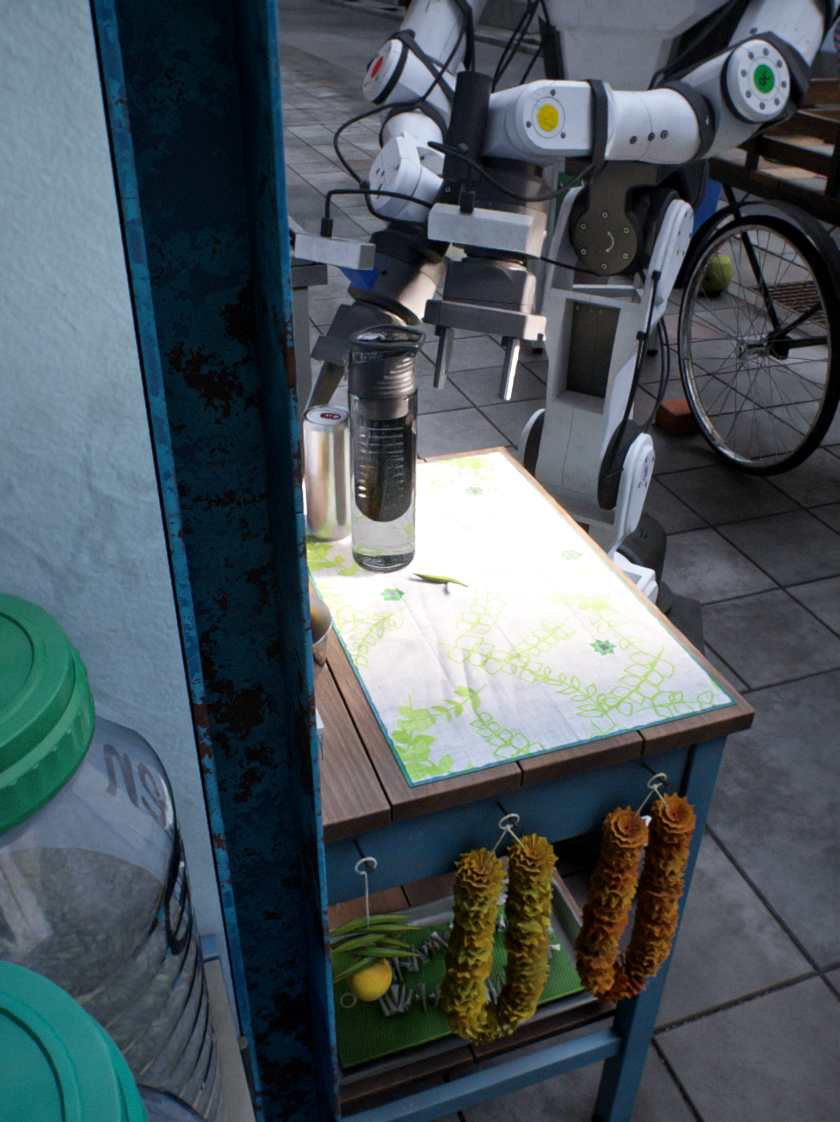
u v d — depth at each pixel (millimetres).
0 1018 234
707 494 2773
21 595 460
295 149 6834
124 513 456
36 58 352
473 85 912
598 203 1346
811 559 2494
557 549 1122
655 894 963
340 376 1098
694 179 1436
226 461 513
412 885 1351
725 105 1004
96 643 487
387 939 857
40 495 438
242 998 675
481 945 902
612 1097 1250
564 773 853
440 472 1274
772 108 1002
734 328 3913
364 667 943
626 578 1077
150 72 409
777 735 1952
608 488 1497
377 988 870
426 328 3860
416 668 943
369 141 7111
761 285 2756
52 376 413
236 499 527
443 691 915
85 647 486
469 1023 965
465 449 2984
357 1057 1137
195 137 428
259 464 521
